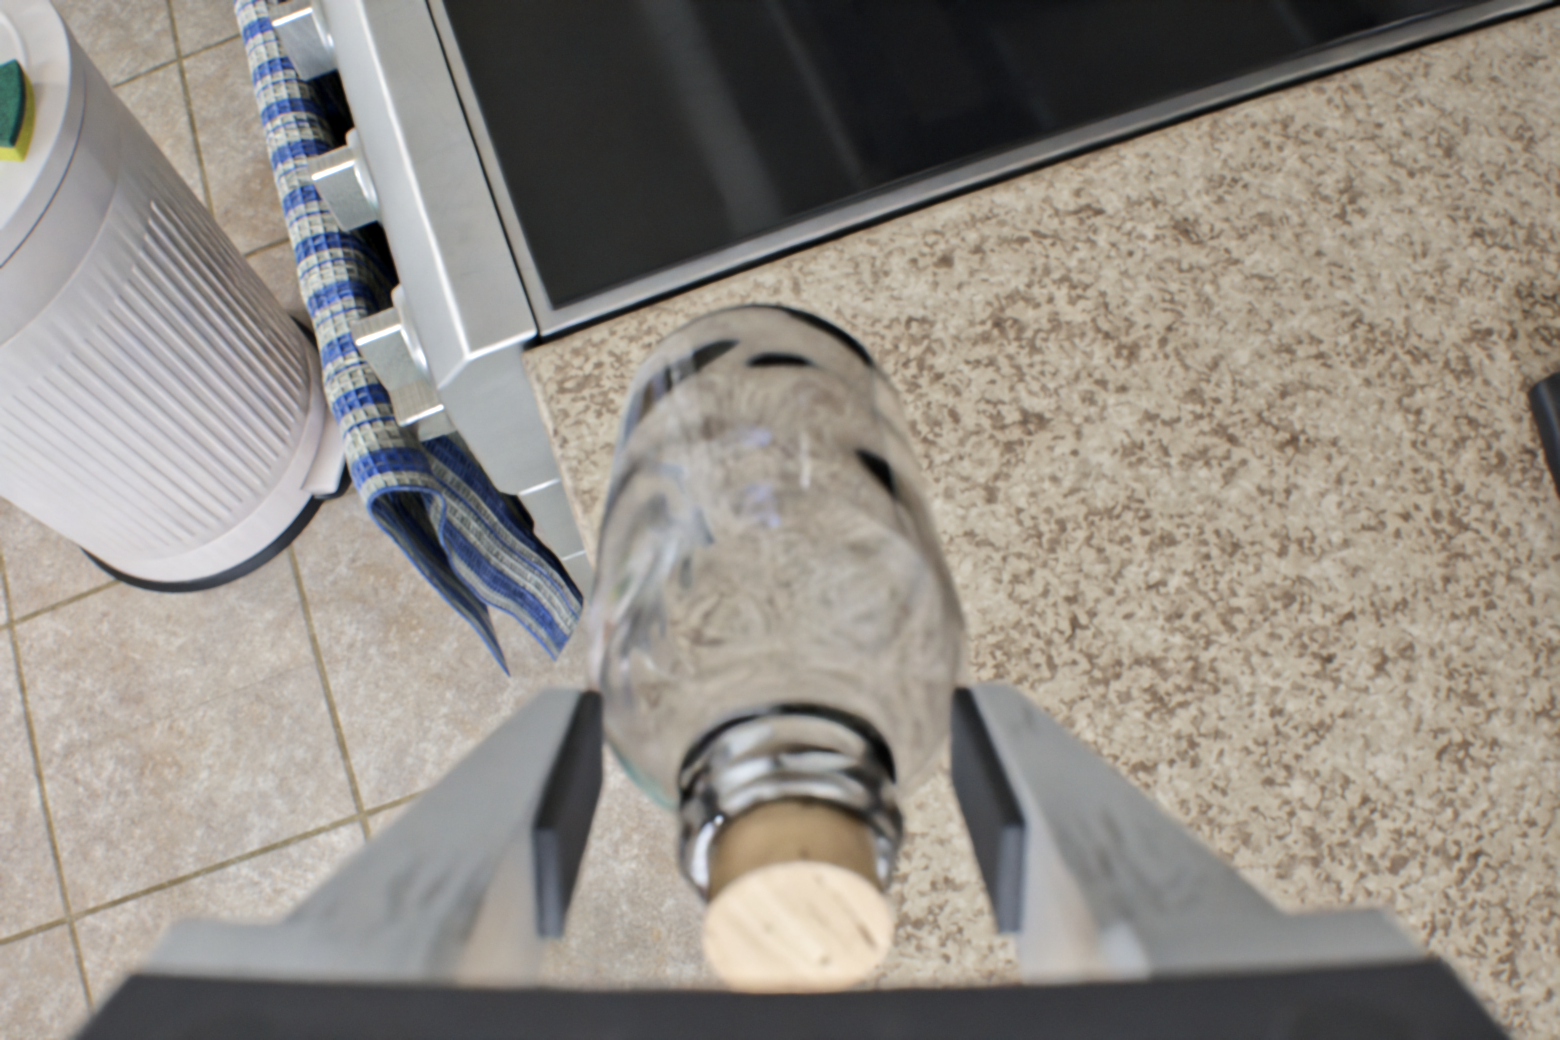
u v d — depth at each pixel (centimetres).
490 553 76.4
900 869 37.8
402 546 65.5
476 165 46.4
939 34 46.5
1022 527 40.8
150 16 167.0
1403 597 39.2
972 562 40.6
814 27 47.0
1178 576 40.0
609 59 47.1
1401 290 42.5
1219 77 45.3
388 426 60.1
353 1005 5.8
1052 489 41.1
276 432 130.5
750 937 10.9
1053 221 44.1
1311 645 39.0
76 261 94.8
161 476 118.8
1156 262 43.4
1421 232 43.1
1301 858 37.0
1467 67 45.1
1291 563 39.8
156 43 165.3
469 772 11.1
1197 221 43.8
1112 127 45.5
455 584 77.4
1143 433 41.5
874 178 44.8
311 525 141.8
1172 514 40.6
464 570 72.9
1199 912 8.3
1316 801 37.5
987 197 44.5
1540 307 41.9
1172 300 42.9
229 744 134.7
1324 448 40.9
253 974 6.0
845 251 44.2
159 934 128.8
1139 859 9.2
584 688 134.1
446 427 62.2
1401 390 41.4
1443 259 42.7
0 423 101.2
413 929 7.7
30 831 133.1
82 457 110.2
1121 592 39.9
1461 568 39.4
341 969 7.3
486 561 76.2
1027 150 45.4
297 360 134.3
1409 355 41.7
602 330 43.9
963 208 44.5
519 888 10.0
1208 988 5.8
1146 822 9.8
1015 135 45.0
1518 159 43.8
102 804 133.5
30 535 143.9
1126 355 42.4
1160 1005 5.7
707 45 47.0
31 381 98.7
